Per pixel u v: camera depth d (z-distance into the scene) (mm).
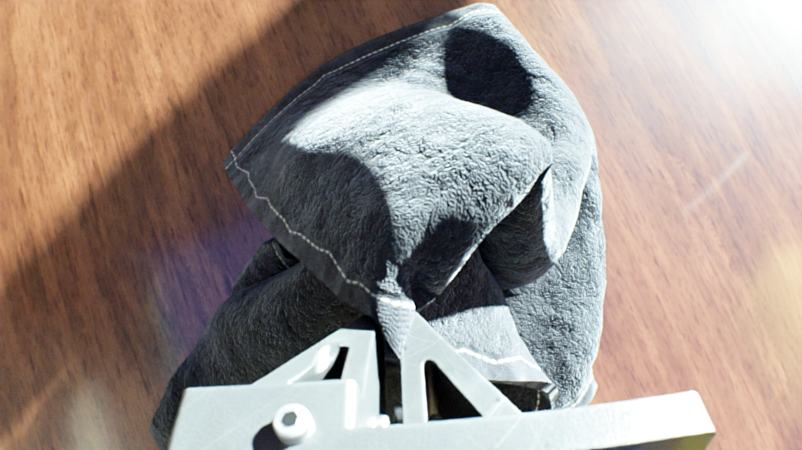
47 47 244
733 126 213
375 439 75
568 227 174
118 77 237
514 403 178
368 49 225
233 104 229
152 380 207
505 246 158
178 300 213
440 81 215
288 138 195
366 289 123
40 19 248
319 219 148
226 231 218
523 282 174
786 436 186
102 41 242
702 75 218
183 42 238
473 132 133
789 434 186
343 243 136
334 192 147
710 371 194
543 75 203
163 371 208
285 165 173
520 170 124
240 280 199
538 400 178
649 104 217
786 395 189
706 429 69
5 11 252
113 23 243
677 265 203
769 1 223
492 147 128
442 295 150
